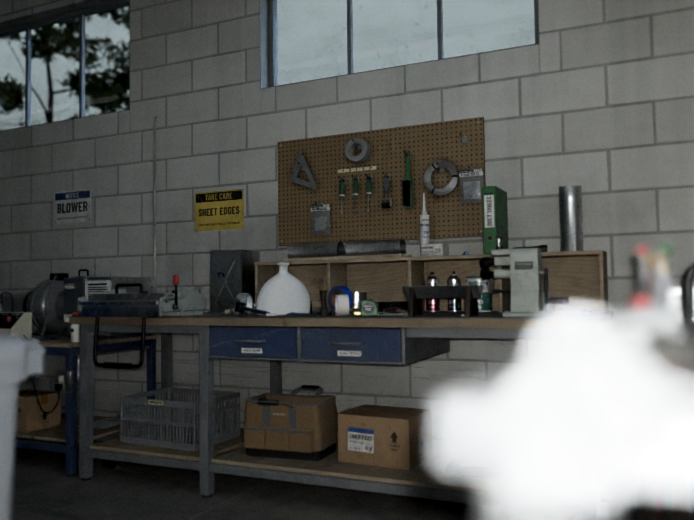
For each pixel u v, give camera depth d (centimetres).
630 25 315.6
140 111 438.7
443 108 352.4
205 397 321.4
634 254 311.2
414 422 301.9
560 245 311.1
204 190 415.0
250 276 376.0
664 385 43.4
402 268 355.0
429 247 330.8
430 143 352.9
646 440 35.8
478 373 339.7
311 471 298.5
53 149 470.5
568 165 325.0
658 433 36.1
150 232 431.7
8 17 494.8
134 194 438.5
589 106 321.8
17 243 482.4
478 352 340.0
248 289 373.5
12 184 486.7
